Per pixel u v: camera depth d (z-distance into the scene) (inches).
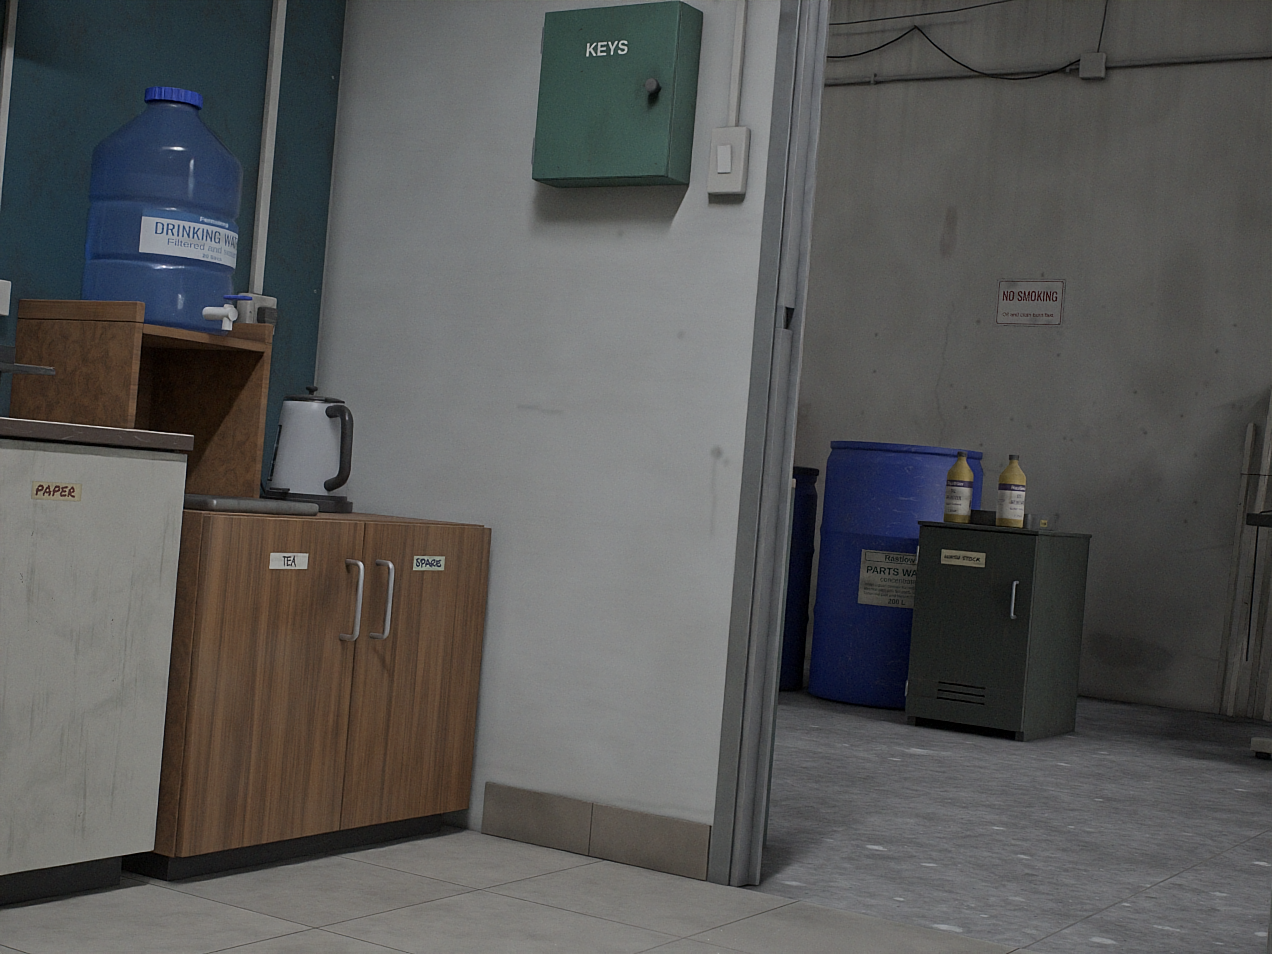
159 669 111.14
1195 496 284.37
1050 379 298.02
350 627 124.00
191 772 112.34
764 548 126.29
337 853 126.28
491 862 127.49
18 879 105.52
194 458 130.72
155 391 133.24
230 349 128.01
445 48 143.87
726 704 126.86
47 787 104.47
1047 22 301.53
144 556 109.54
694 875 127.43
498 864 127.02
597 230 135.12
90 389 119.41
